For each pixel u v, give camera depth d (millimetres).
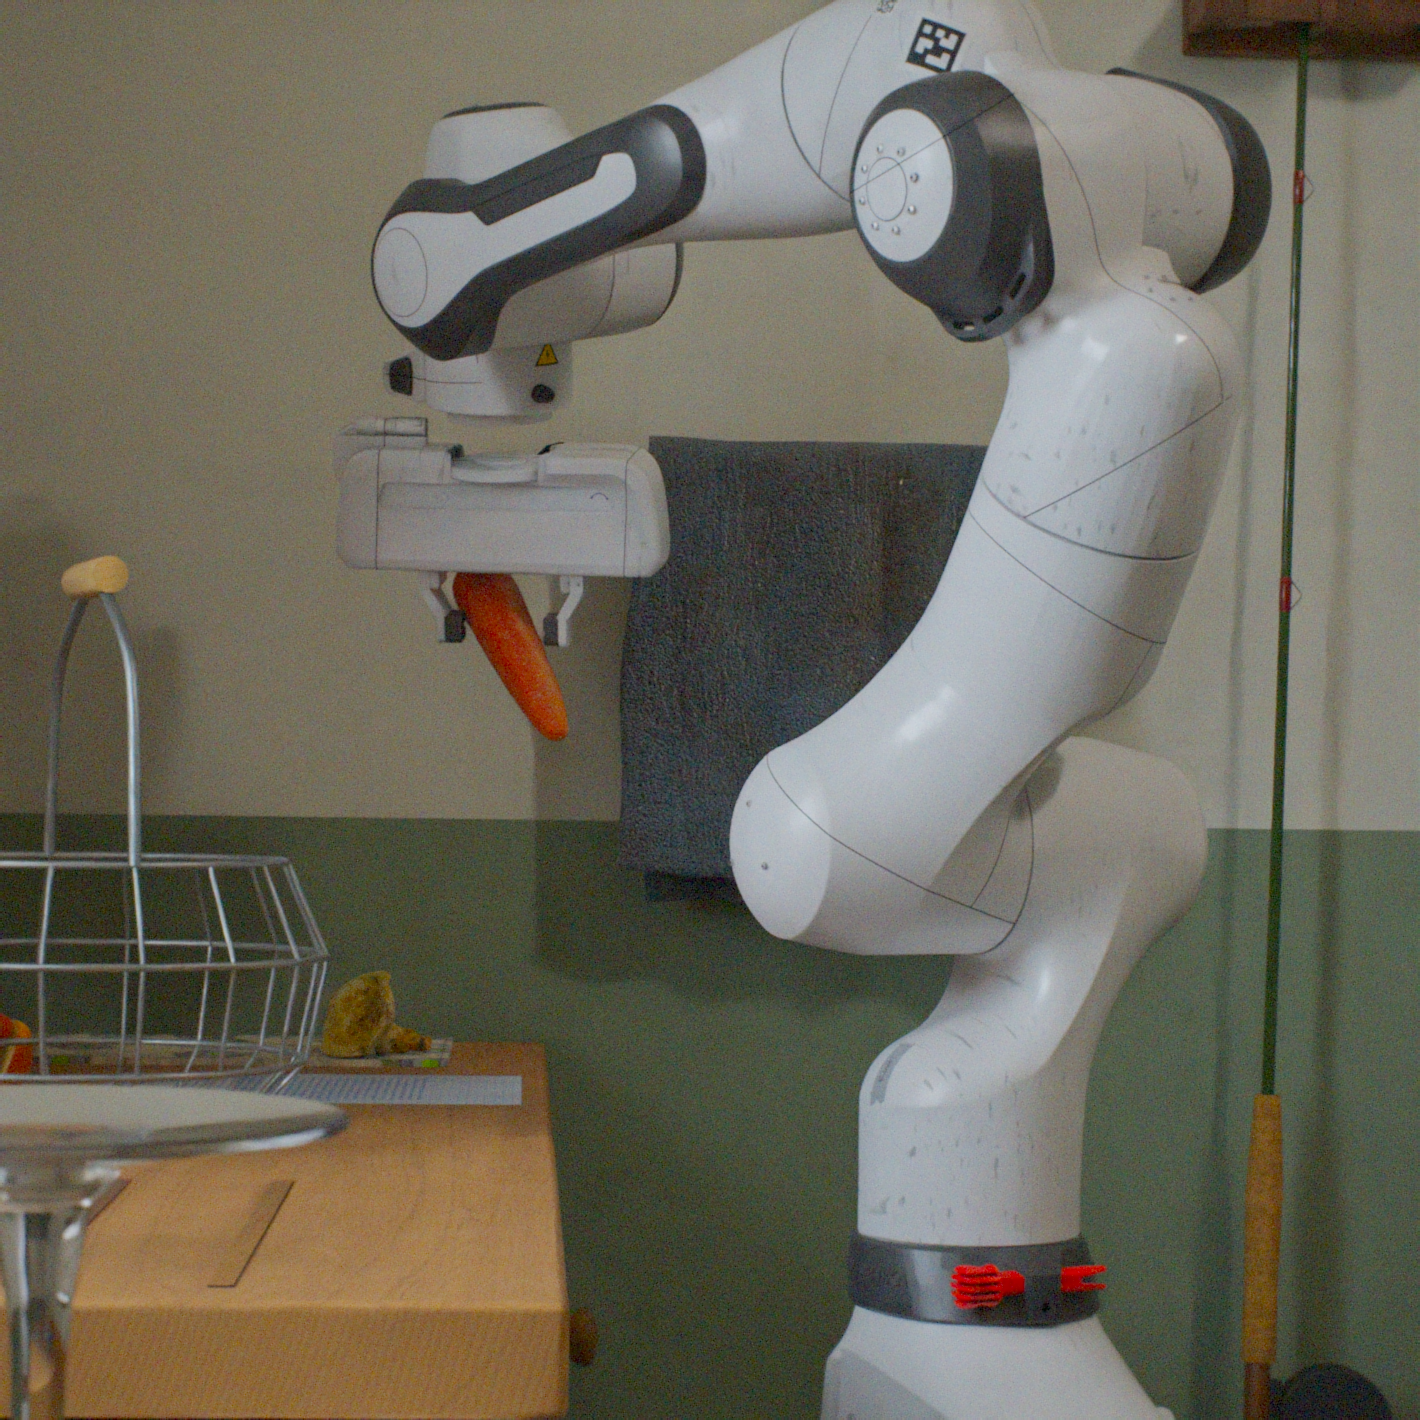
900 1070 1553
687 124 1601
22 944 1618
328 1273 1122
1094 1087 2197
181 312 2177
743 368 2197
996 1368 1492
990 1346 1503
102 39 2179
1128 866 1563
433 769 2178
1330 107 2225
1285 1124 2204
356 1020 1969
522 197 1666
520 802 2181
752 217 1612
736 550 2117
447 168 1834
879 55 1520
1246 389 2216
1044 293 1434
